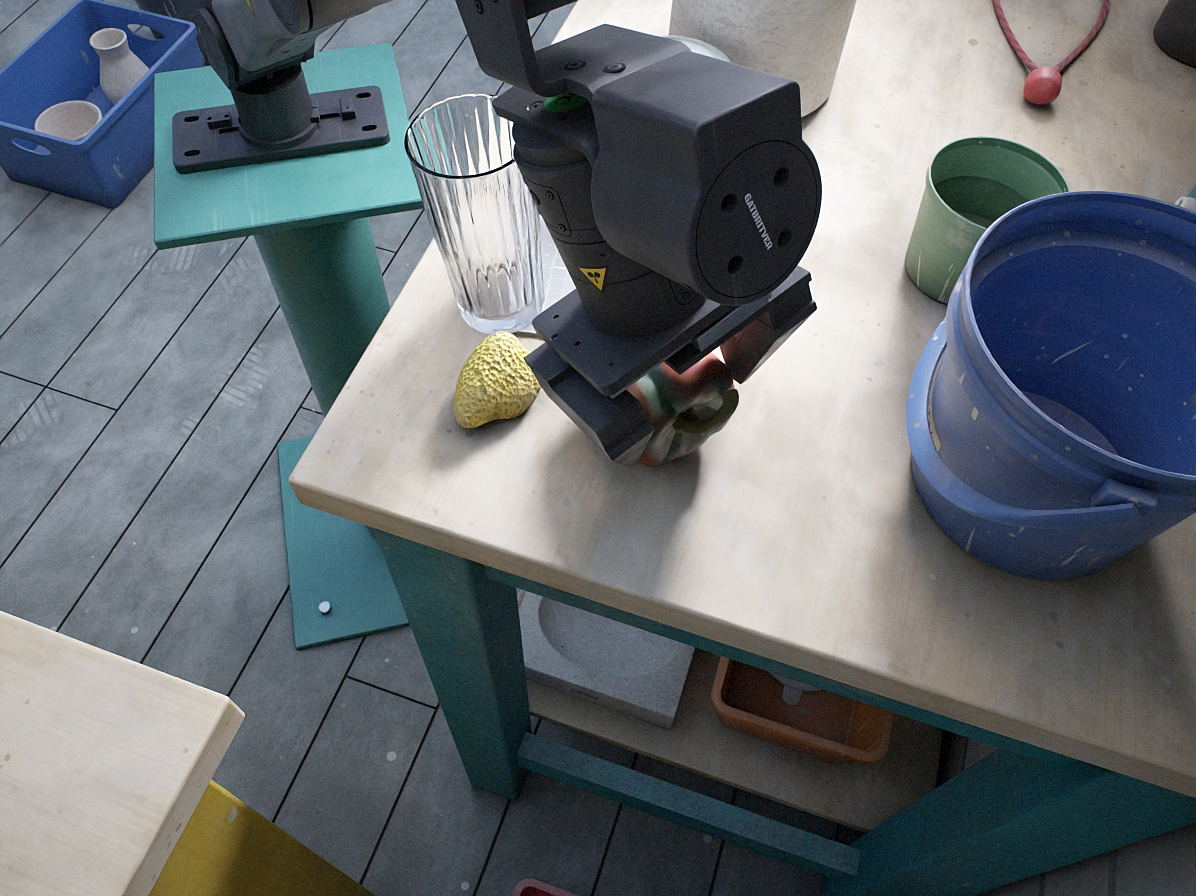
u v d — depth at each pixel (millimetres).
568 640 1159
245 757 1286
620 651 1154
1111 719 487
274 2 529
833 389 596
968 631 511
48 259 1764
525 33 316
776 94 291
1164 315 512
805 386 597
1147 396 541
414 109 2023
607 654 1152
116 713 444
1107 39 806
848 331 622
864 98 753
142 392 1607
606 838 1244
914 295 641
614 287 395
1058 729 483
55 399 1594
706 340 417
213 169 820
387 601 1402
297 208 798
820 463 566
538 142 359
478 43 342
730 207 305
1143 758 477
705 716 1134
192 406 1594
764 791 1089
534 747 1126
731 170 295
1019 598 522
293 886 685
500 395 557
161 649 1365
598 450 567
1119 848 679
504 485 552
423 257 647
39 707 445
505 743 1013
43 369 1627
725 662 1057
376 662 1364
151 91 1828
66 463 1527
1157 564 536
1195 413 512
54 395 1598
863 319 628
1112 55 794
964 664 501
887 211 684
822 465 565
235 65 737
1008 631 511
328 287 947
